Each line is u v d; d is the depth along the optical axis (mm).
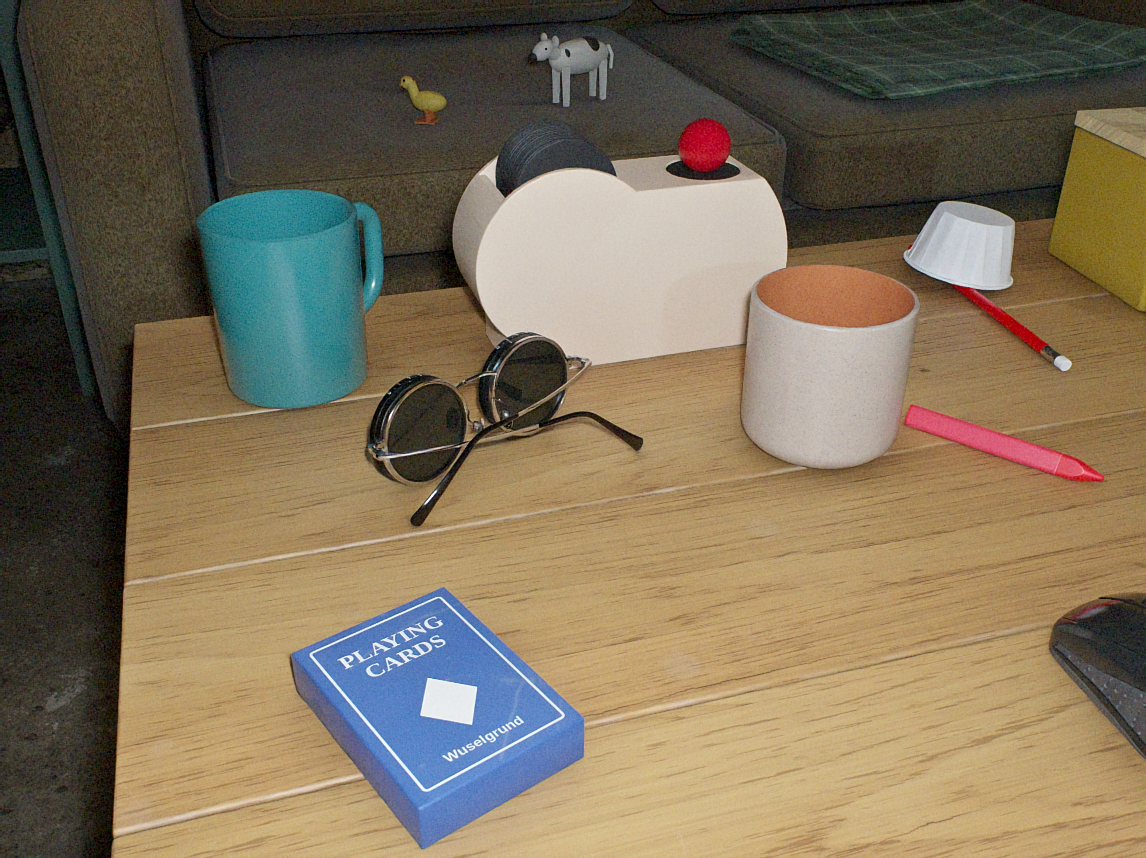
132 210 1080
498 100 1324
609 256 635
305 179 1121
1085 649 429
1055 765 402
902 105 1329
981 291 764
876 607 476
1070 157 788
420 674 412
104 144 1045
